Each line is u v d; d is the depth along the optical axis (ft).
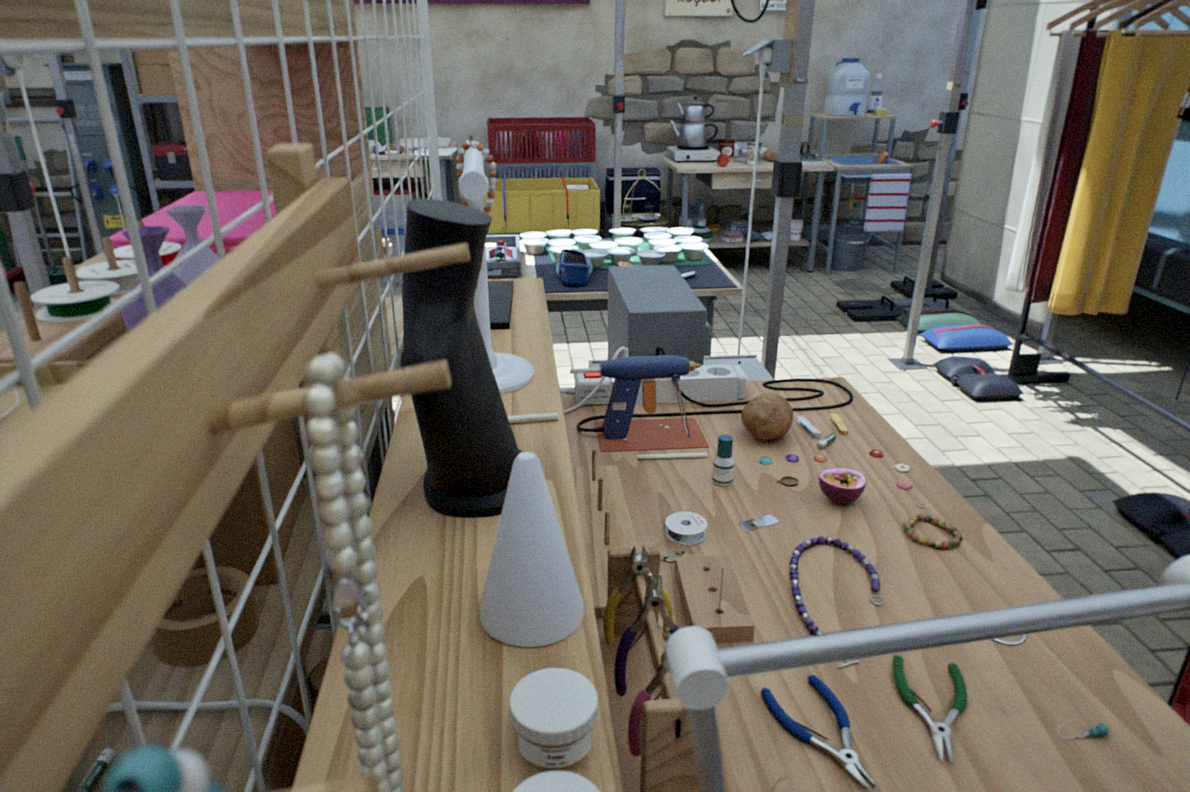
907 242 18.034
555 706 1.414
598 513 3.306
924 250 10.849
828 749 2.243
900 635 1.127
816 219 15.582
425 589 1.872
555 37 15.679
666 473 3.700
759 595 2.896
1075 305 9.190
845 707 2.414
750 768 2.214
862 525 3.307
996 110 12.461
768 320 6.698
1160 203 11.237
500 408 2.232
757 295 14.627
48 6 1.388
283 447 3.270
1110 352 12.007
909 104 16.818
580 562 1.967
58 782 0.514
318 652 5.360
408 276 1.993
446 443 2.000
